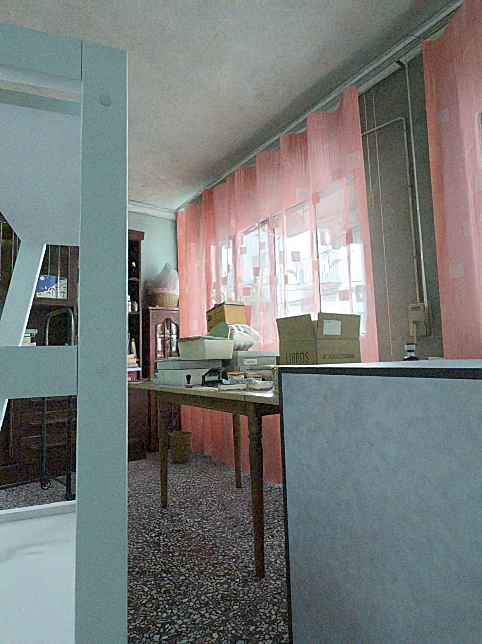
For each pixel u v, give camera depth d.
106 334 0.419
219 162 3.286
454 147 1.774
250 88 2.397
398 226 2.124
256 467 1.568
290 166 2.601
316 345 1.780
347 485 0.669
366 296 2.065
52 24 1.904
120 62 0.458
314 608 0.738
